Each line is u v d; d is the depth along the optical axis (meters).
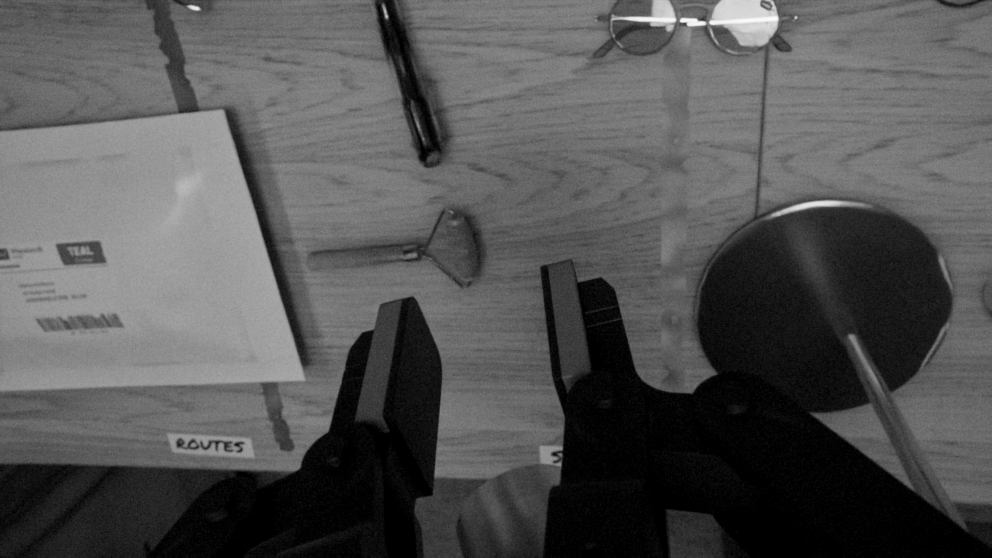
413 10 0.515
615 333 0.129
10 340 0.626
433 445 0.141
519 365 0.628
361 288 0.620
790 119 0.505
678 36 0.493
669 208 0.546
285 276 0.627
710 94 0.506
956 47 0.470
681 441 0.106
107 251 0.565
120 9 0.549
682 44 0.495
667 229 0.553
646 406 0.110
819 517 0.085
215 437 0.721
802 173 0.519
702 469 0.105
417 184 0.571
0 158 0.583
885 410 0.467
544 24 0.504
